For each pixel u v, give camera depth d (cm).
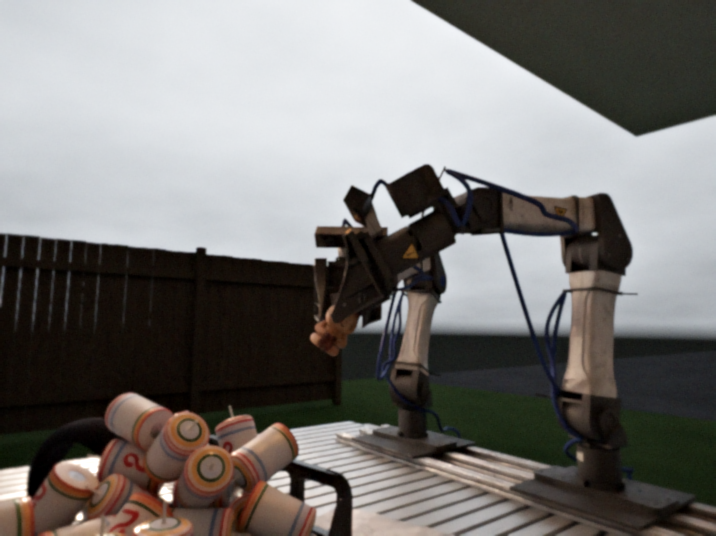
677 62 267.3
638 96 307.2
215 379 537.8
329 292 81.9
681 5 220.1
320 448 110.5
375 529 67.0
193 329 521.7
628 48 254.5
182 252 526.3
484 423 520.1
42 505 40.1
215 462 38.8
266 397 575.1
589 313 76.8
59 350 447.0
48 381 439.6
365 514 72.3
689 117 336.9
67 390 448.3
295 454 47.6
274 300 592.7
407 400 105.7
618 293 77.6
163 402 501.0
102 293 473.5
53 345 444.3
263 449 45.5
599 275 76.7
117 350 477.7
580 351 76.9
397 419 536.5
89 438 62.3
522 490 76.0
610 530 66.8
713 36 243.1
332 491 82.4
